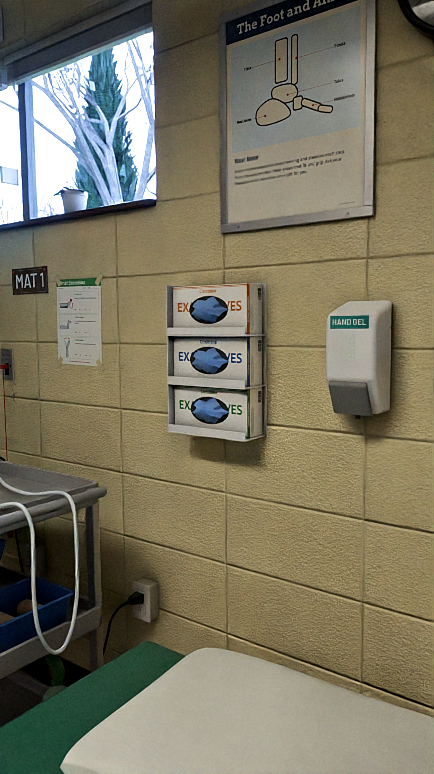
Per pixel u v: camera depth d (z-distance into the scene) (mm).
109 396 1938
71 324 2016
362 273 1400
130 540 1936
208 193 1640
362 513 1450
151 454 1849
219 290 1544
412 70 1295
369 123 1348
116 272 1872
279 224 1504
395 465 1391
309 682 1145
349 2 1355
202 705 1076
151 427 1839
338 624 1514
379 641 1452
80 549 2088
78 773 995
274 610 1626
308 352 1500
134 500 1910
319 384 1489
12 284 2188
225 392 1560
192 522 1773
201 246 1669
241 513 1664
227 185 1591
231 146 1573
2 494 1644
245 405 1526
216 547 1727
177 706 1075
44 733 1193
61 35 1980
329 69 1397
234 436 1531
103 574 2028
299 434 1535
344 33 1368
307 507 1539
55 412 2106
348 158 1387
